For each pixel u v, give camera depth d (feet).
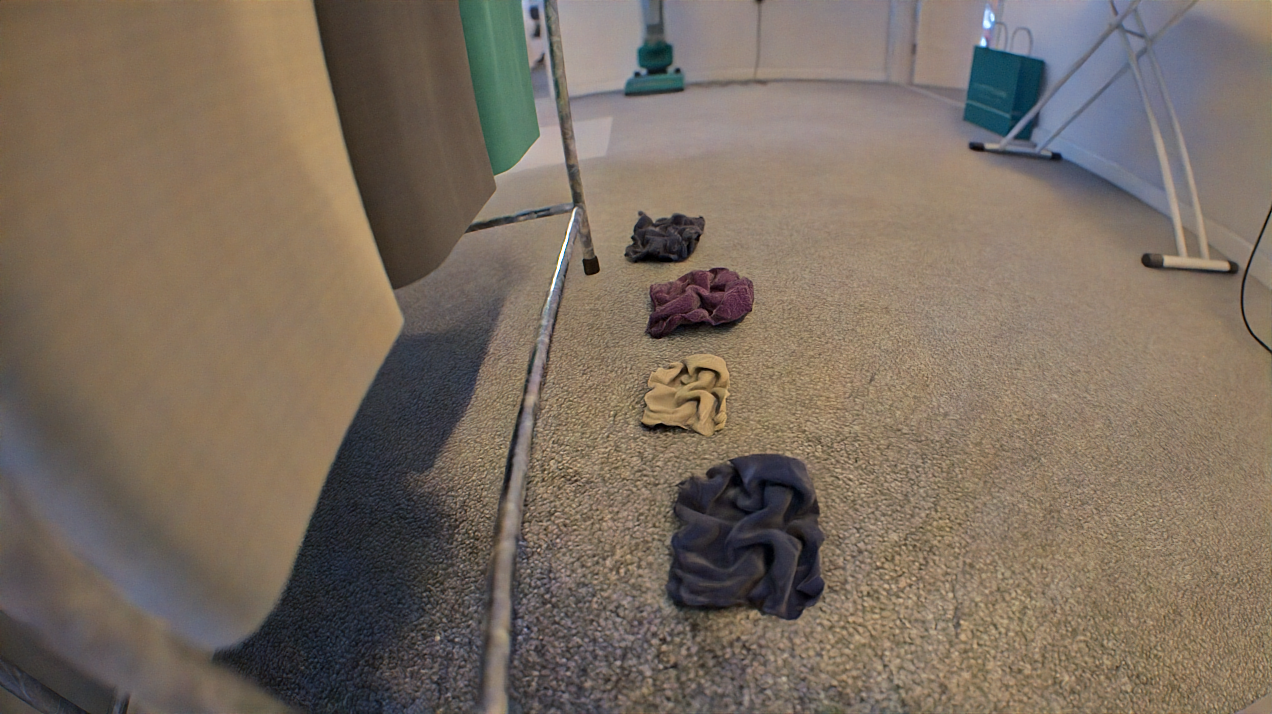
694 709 1.009
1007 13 5.058
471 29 1.048
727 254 2.562
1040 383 1.836
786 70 8.346
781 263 2.488
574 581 1.231
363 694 0.928
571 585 1.222
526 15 13.106
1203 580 1.174
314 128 0.451
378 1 0.535
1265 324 2.380
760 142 4.386
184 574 0.254
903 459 1.552
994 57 4.995
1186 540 1.284
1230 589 1.138
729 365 1.882
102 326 0.168
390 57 0.617
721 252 2.581
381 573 1.189
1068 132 4.817
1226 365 1.998
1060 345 2.033
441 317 2.184
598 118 5.746
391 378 1.842
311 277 0.473
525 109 1.562
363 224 0.608
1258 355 2.095
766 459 1.380
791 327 2.067
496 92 1.236
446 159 0.923
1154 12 3.065
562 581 1.228
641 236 2.571
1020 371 1.887
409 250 0.811
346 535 1.268
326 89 0.458
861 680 1.061
